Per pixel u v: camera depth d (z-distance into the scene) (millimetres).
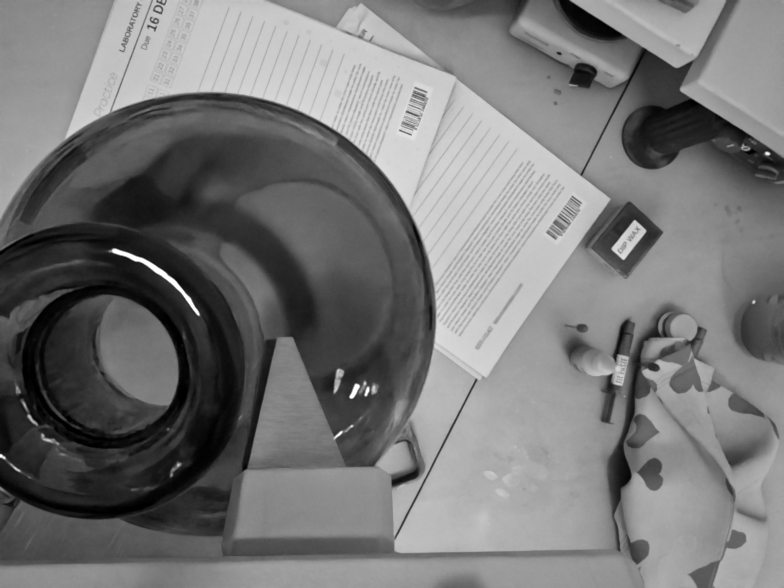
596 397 637
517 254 620
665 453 631
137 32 562
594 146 633
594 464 638
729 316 658
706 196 652
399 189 598
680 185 647
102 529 1337
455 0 534
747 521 631
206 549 1371
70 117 557
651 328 645
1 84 548
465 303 613
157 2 564
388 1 598
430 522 613
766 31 432
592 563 58
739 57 429
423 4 558
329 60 587
